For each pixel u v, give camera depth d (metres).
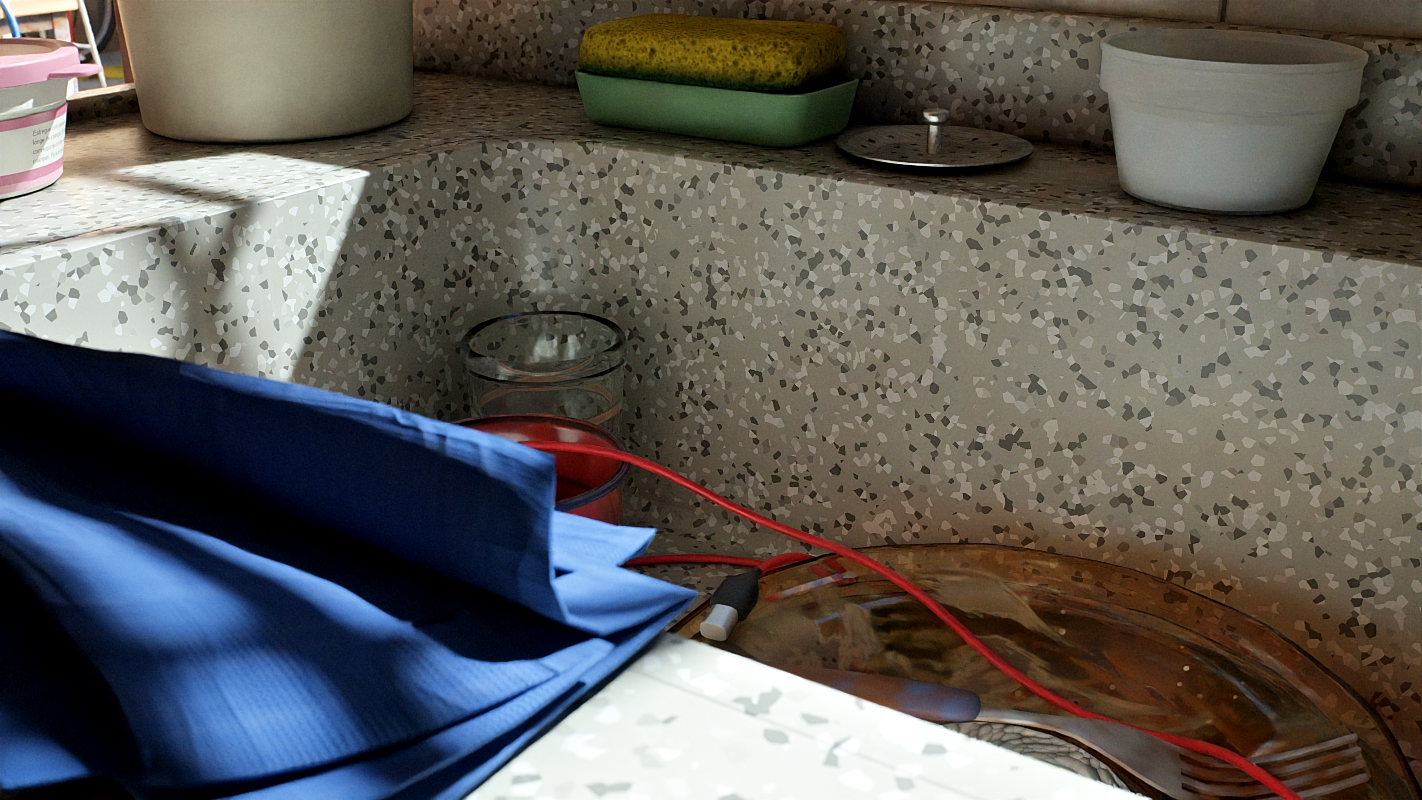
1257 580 0.488
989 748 0.204
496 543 0.209
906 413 0.551
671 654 0.228
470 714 0.194
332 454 0.226
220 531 0.232
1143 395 0.497
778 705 0.214
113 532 0.214
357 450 0.224
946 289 0.530
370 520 0.225
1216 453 0.487
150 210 0.499
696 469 0.614
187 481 0.258
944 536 0.553
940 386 0.540
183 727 0.173
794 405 0.579
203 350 0.501
